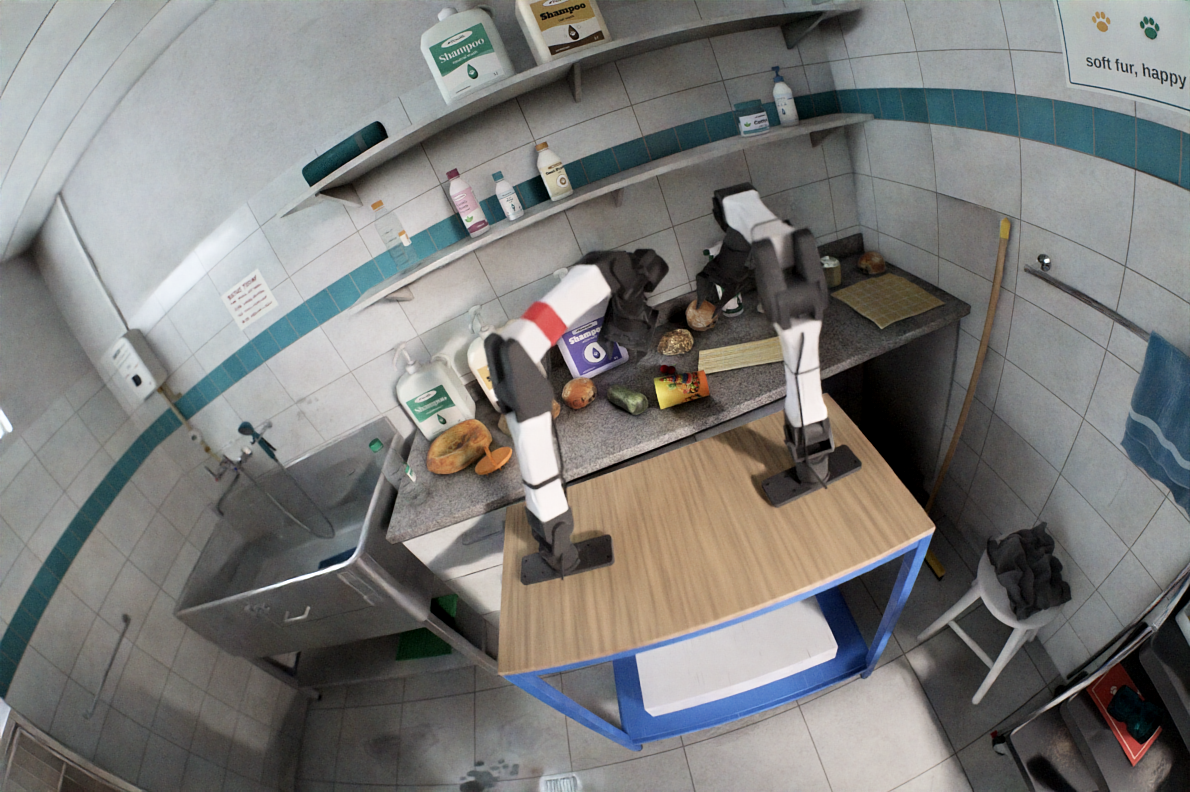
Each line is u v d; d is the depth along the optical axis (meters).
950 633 1.061
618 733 1.059
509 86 0.816
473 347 1.285
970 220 0.820
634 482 0.964
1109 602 0.554
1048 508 0.805
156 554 1.238
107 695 0.712
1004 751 0.644
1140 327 0.378
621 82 1.029
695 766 1.100
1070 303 0.590
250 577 1.699
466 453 1.207
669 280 1.397
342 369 1.392
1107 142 0.327
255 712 1.364
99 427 1.104
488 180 1.143
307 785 1.302
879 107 0.931
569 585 0.810
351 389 1.441
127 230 0.911
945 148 0.780
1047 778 0.478
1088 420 0.615
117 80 0.545
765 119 1.003
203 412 1.367
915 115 0.816
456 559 1.215
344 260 1.191
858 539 0.653
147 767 0.700
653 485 0.937
